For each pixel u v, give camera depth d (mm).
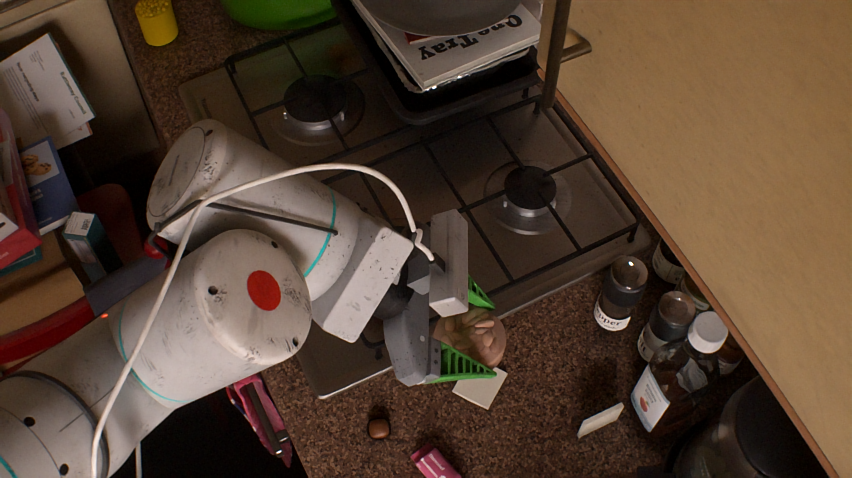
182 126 1308
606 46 577
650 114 560
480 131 1291
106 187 1813
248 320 577
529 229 1193
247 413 1371
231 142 628
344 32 1409
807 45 394
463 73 1191
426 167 1255
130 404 614
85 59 1889
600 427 1040
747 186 489
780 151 447
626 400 1059
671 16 493
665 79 527
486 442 1033
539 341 1106
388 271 687
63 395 556
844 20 363
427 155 1267
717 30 457
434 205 1219
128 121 2107
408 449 1029
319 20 1412
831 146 406
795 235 462
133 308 626
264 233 639
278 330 594
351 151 1227
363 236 685
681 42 494
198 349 580
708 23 462
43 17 1744
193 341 578
